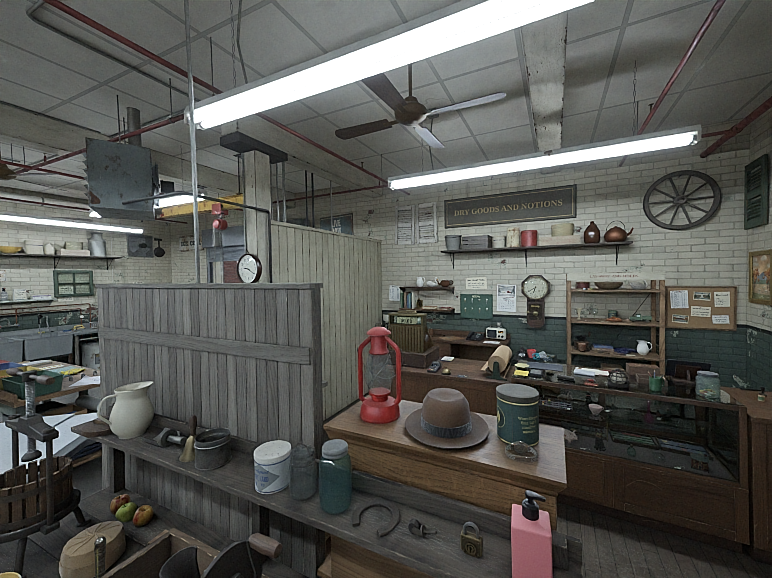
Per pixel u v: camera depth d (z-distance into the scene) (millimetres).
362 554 1093
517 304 4612
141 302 1634
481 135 3826
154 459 1252
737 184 3609
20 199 5343
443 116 3349
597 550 2223
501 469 888
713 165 3688
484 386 2858
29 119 3199
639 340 3886
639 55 2492
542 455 944
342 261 4535
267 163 3325
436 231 5059
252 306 1297
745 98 3177
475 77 2701
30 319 6010
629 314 4053
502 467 888
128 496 1516
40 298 6012
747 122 2867
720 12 2116
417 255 5255
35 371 1294
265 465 1026
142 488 1671
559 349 4399
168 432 1333
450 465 950
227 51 2357
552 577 694
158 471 1607
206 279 7562
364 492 1027
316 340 1190
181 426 1431
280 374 1242
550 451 964
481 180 4782
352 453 1104
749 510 2192
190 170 4539
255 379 1301
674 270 3854
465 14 1253
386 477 1049
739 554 2208
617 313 4105
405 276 5358
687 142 2447
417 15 2054
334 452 934
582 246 4153
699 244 3756
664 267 3893
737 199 3612
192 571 787
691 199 3726
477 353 4863
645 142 2539
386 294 5523
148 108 3137
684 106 3284
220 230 4530
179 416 1524
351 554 1113
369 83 1955
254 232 3233
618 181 4063
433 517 919
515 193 4569
